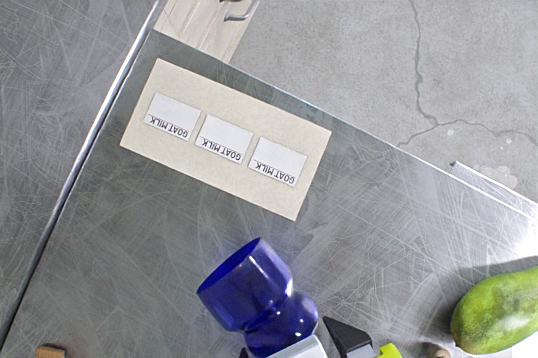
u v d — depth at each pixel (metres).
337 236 0.560
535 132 1.466
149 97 0.564
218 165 0.561
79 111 0.555
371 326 0.557
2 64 0.558
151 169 0.563
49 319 0.558
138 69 0.567
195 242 0.560
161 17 0.712
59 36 0.558
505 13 1.478
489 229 0.560
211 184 0.560
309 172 0.560
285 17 1.479
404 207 0.561
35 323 0.558
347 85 1.472
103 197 0.562
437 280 0.558
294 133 0.562
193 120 0.561
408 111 1.469
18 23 0.559
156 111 0.562
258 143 0.560
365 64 1.473
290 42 1.476
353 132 0.564
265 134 0.562
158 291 0.559
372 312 0.557
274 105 0.565
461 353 0.555
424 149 1.465
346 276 0.559
